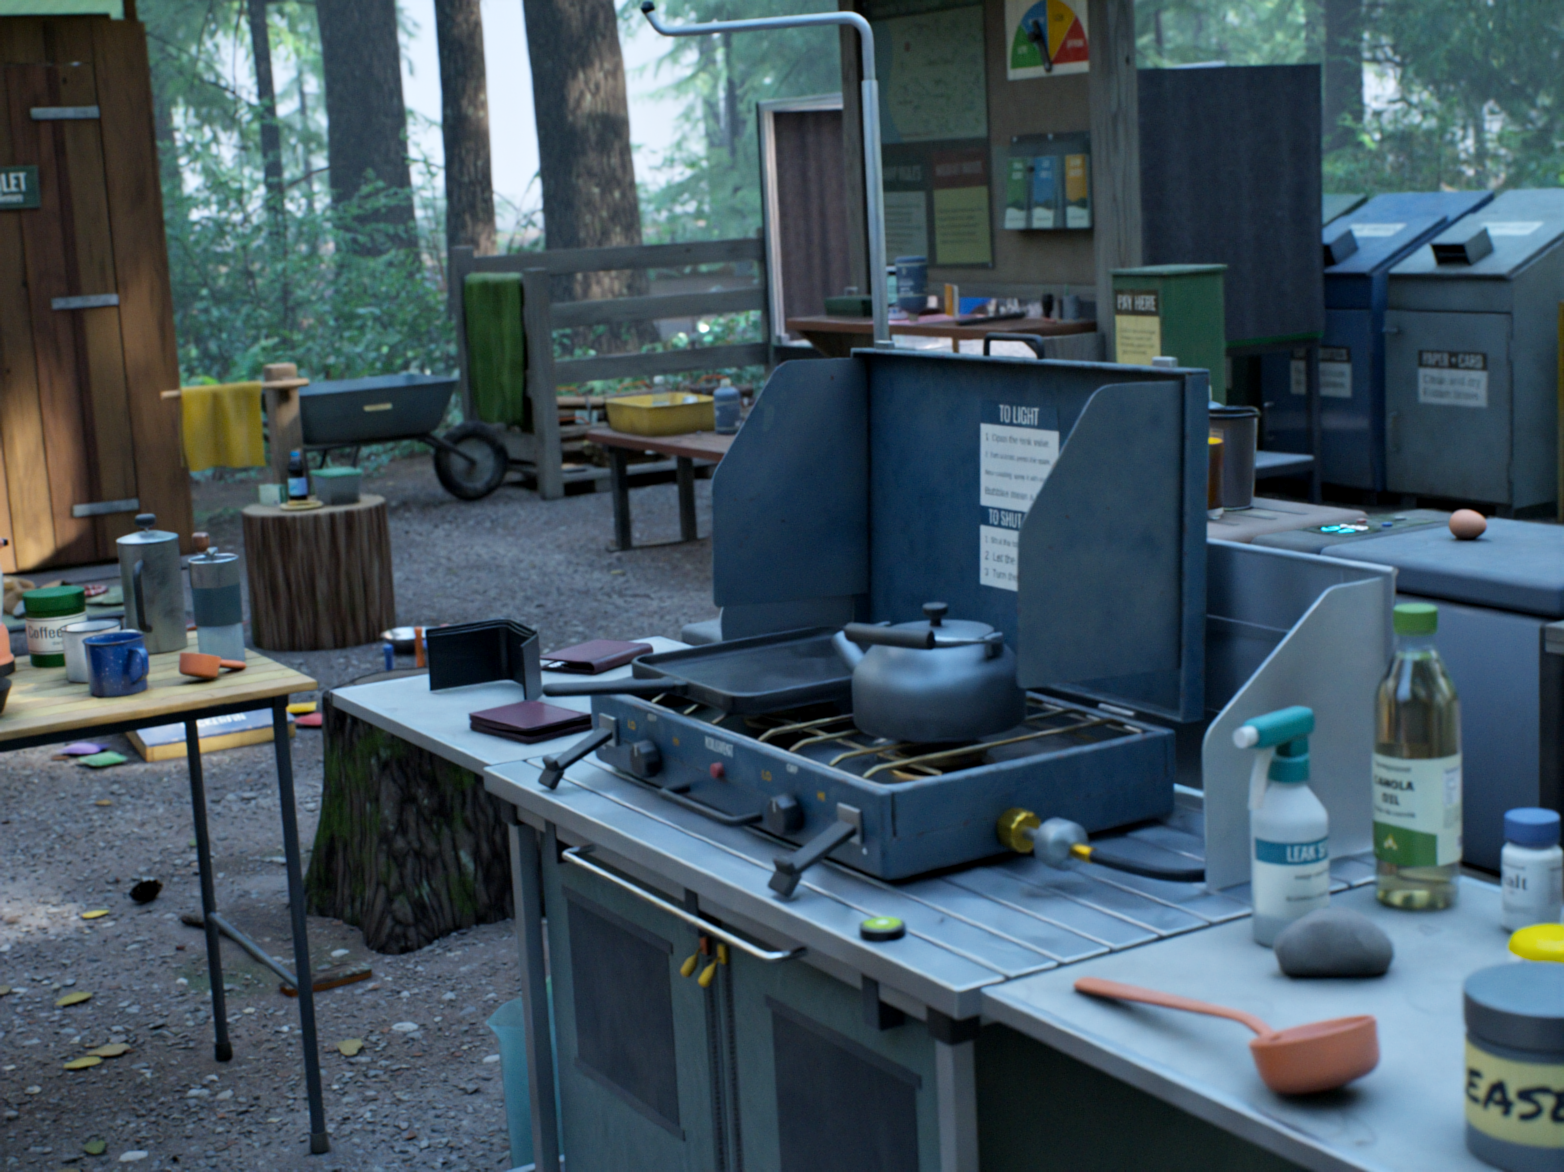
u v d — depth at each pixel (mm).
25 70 9004
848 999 1950
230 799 5635
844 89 7931
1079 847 1945
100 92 9158
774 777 2119
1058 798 2061
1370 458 9123
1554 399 8600
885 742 2201
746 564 2510
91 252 9214
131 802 5663
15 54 8978
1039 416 2306
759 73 32307
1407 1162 1406
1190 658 2120
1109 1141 1907
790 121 9822
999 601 2391
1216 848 1906
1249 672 2140
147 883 4835
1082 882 1978
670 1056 2260
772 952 2053
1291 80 8708
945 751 2060
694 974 2192
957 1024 1774
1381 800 1858
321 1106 3495
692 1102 2233
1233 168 8591
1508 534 3440
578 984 2430
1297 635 1924
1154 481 2083
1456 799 1848
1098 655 2074
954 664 2090
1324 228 9348
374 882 4505
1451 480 8768
